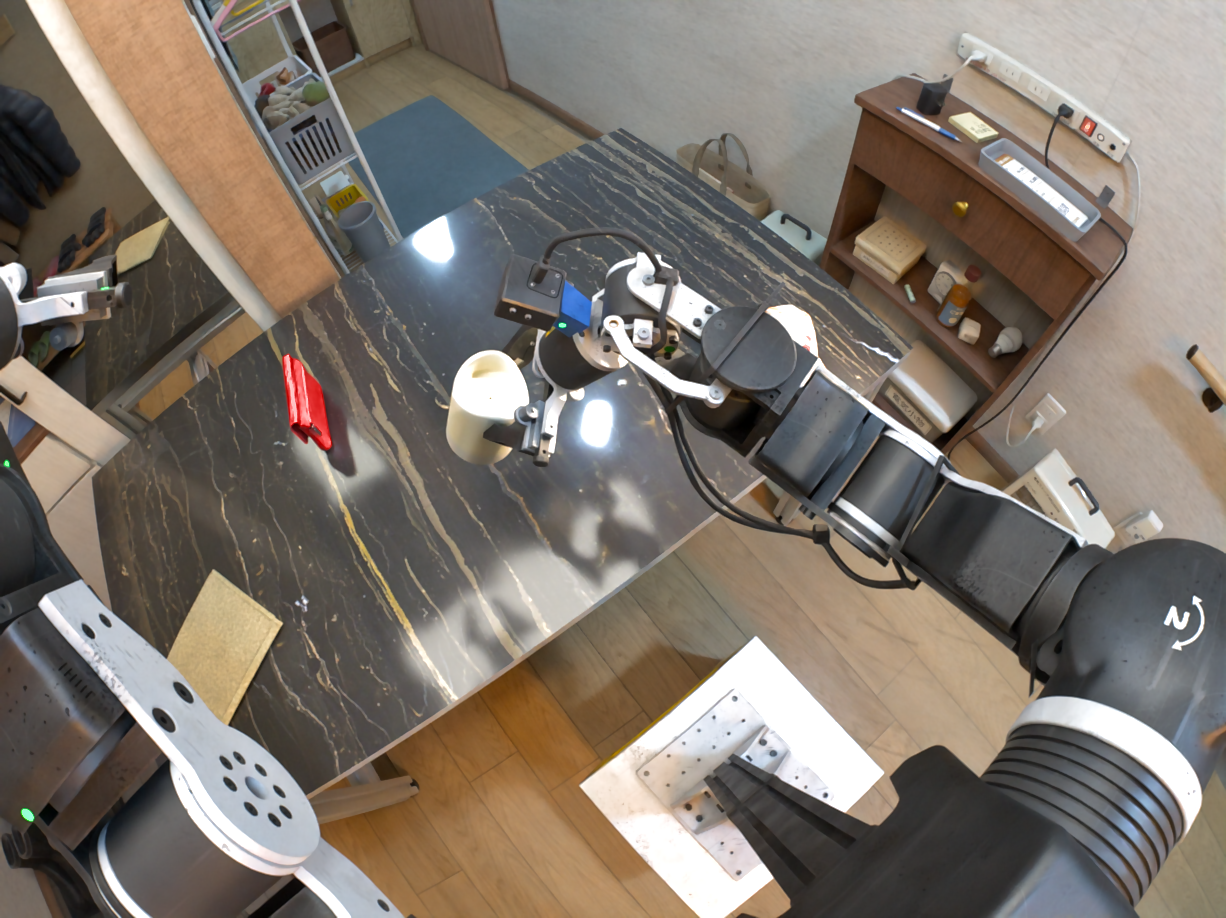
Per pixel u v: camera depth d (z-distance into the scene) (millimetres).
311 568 665
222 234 736
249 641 615
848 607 1294
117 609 653
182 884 107
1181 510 854
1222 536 752
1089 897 82
